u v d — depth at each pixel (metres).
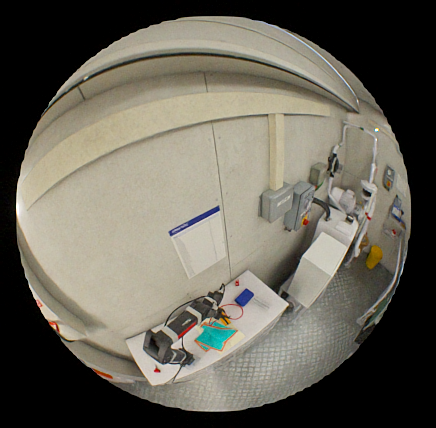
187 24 0.110
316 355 0.917
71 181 0.308
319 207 1.510
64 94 0.100
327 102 0.858
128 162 0.392
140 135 0.335
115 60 0.109
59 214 0.310
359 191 1.627
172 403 0.572
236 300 0.845
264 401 0.528
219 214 0.673
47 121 0.141
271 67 0.306
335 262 0.851
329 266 0.843
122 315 0.598
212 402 0.657
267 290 0.888
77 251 0.383
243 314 0.793
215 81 0.407
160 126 0.352
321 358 0.845
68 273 0.375
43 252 0.288
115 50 0.092
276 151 0.656
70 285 0.389
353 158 1.521
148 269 0.583
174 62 0.227
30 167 0.180
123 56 0.111
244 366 1.070
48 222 0.287
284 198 0.782
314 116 0.804
